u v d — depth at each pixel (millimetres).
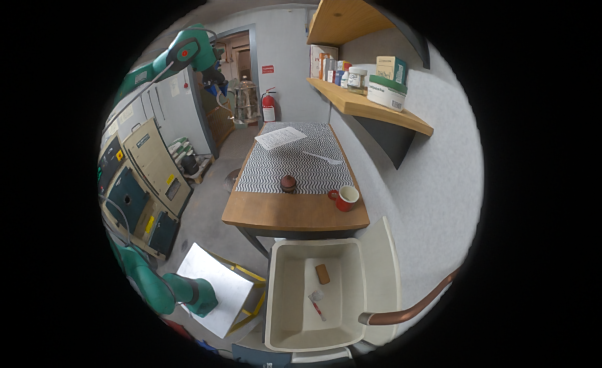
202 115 1584
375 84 146
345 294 379
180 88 1175
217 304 298
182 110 1448
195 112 1512
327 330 255
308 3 444
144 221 654
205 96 2406
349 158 657
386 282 208
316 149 733
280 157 683
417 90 151
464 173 66
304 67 1152
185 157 1641
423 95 139
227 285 377
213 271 413
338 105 173
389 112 144
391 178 311
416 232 183
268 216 445
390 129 215
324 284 454
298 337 217
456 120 67
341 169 611
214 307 281
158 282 112
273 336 199
